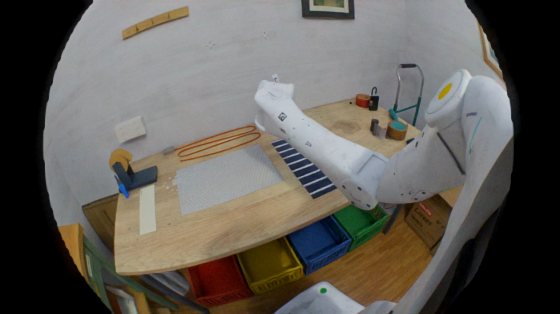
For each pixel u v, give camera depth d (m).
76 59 0.425
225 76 0.855
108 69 0.582
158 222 0.559
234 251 0.497
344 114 1.040
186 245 0.498
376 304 0.218
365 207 0.378
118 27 0.508
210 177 0.728
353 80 1.156
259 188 0.672
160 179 0.728
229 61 0.827
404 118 1.472
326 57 1.005
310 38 0.914
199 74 0.801
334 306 0.618
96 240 0.778
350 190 0.386
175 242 0.503
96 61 0.523
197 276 1.028
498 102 0.050
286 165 0.755
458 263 0.053
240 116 0.988
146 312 0.497
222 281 1.057
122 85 0.657
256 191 0.662
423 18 0.908
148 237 0.507
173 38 0.669
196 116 0.892
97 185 0.783
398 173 0.271
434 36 0.903
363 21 0.963
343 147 0.409
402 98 1.428
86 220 0.752
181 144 0.926
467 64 0.722
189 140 0.935
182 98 0.821
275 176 0.713
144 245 0.480
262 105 0.489
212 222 0.567
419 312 0.059
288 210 0.592
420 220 1.123
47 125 0.374
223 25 0.730
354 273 1.046
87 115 0.609
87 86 0.548
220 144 0.896
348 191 0.395
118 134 0.708
